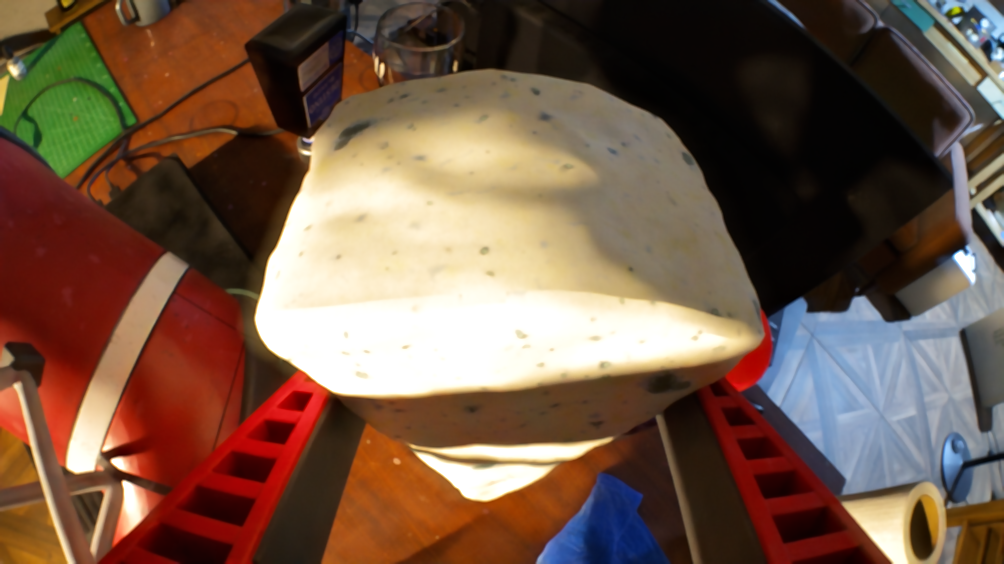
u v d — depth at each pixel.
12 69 0.479
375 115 0.093
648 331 0.066
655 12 0.470
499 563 0.360
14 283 0.099
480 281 0.063
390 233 0.070
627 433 0.350
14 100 0.486
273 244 0.457
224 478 0.064
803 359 1.363
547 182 0.075
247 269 0.385
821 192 0.458
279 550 0.058
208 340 0.151
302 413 0.080
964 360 1.529
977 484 1.238
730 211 0.533
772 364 0.760
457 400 0.081
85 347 0.113
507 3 0.561
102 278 0.124
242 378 0.159
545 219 0.069
